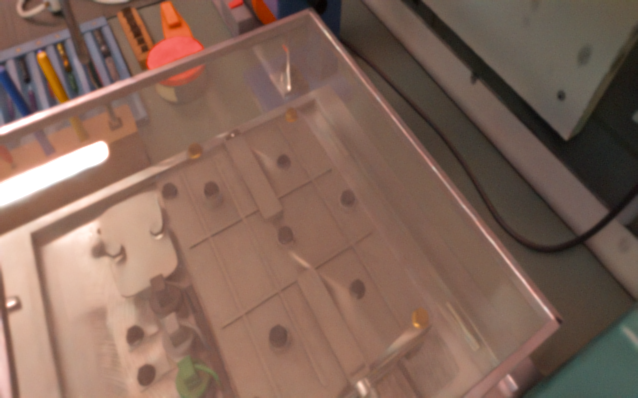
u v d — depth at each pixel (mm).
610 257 516
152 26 738
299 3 534
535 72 500
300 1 533
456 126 642
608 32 413
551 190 560
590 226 526
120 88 346
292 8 533
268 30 392
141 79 352
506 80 541
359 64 707
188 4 775
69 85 645
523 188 586
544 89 497
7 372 230
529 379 354
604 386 217
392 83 676
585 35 433
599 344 212
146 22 743
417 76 697
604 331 233
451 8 582
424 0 623
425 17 678
